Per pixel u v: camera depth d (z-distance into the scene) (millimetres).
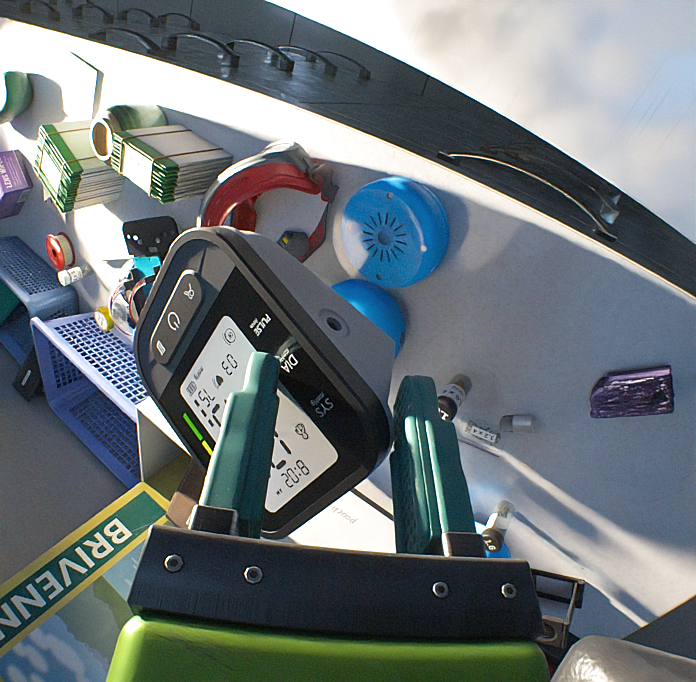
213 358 203
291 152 340
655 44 215
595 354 323
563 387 347
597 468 357
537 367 353
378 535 448
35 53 551
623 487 350
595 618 420
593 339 319
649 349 298
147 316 224
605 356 319
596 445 350
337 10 308
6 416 741
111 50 466
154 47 540
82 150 482
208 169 415
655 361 299
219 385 206
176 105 447
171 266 204
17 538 589
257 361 163
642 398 296
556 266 314
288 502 200
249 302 183
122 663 74
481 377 386
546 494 396
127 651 76
